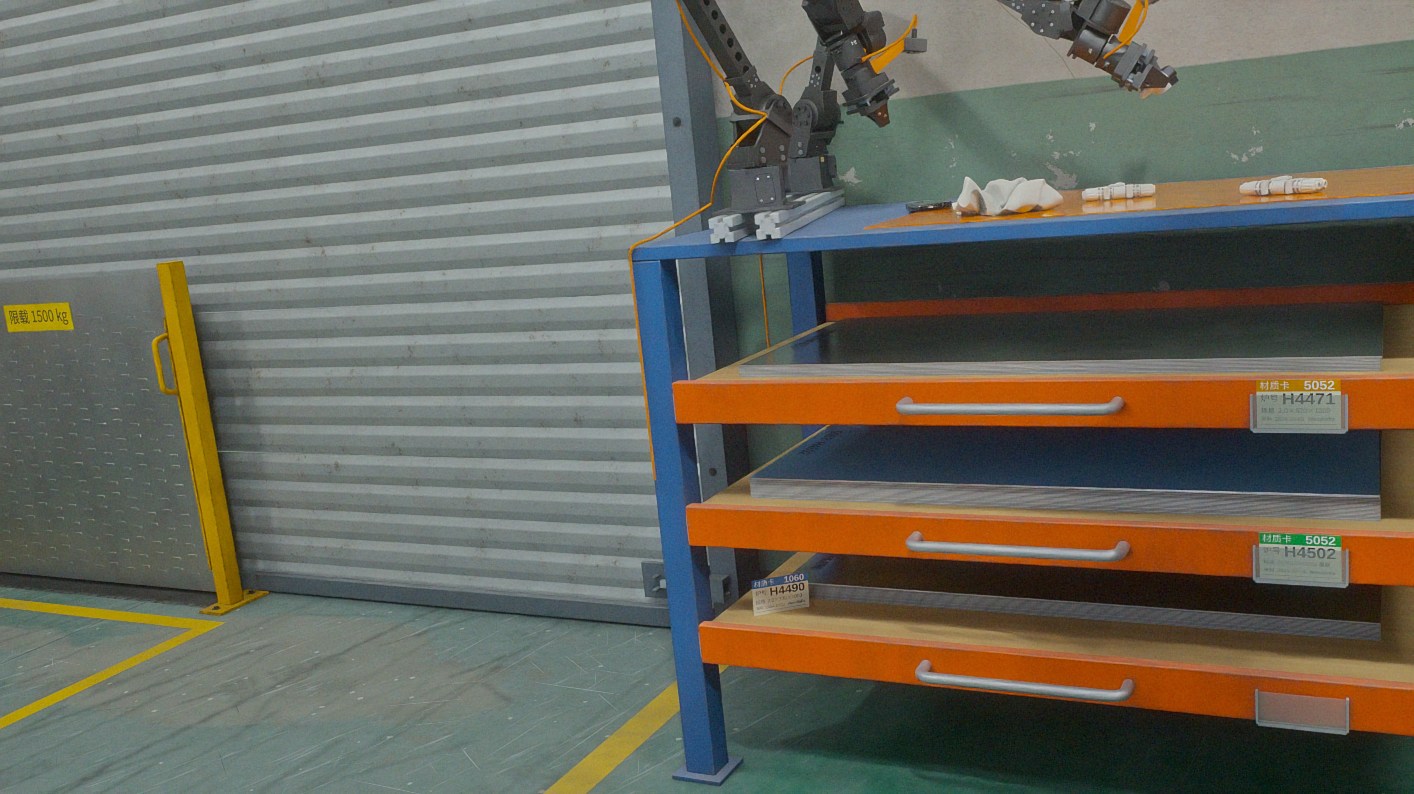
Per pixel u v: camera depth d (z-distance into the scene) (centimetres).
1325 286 239.0
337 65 333.4
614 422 317.0
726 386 218.9
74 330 384.3
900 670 216.1
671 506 231.9
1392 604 213.3
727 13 290.7
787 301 299.6
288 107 343.8
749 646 228.4
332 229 344.8
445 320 333.1
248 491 377.9
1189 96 251.8
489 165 318.6
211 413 379.3
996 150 270.7
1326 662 194.5
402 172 330.8
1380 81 236.9
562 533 329.9
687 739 241.7
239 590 371.7
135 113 370.3
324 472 362.5
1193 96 251.5
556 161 309.9
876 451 242.1
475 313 328.3
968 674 210.7
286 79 342.0
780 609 238.1
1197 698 194.7
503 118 314.4
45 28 379.8
